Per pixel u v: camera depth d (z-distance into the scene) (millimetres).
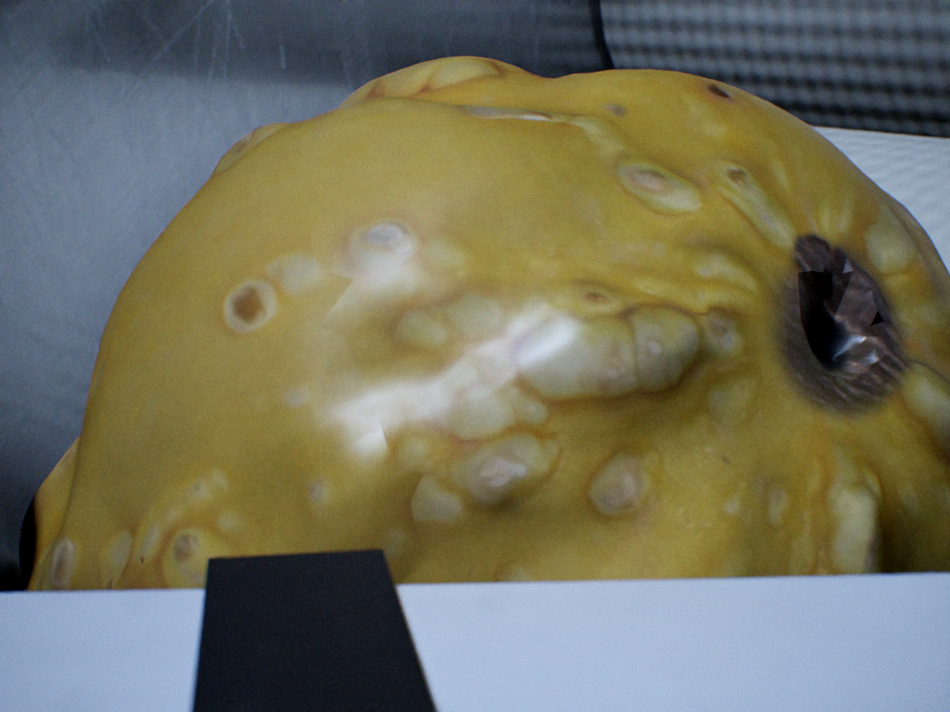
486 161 132
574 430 127
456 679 68
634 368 127
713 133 141
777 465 132
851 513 132
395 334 128
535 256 130
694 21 446
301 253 131
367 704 61
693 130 141
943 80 398
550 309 128
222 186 141
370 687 63
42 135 406
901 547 135
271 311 130
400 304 128
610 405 127
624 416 127
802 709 64
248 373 129
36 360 411
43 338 411
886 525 134
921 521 137
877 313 139
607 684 67
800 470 133
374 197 131
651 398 128
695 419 130
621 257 132
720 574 127
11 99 402
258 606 75
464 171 132
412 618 76
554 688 66
